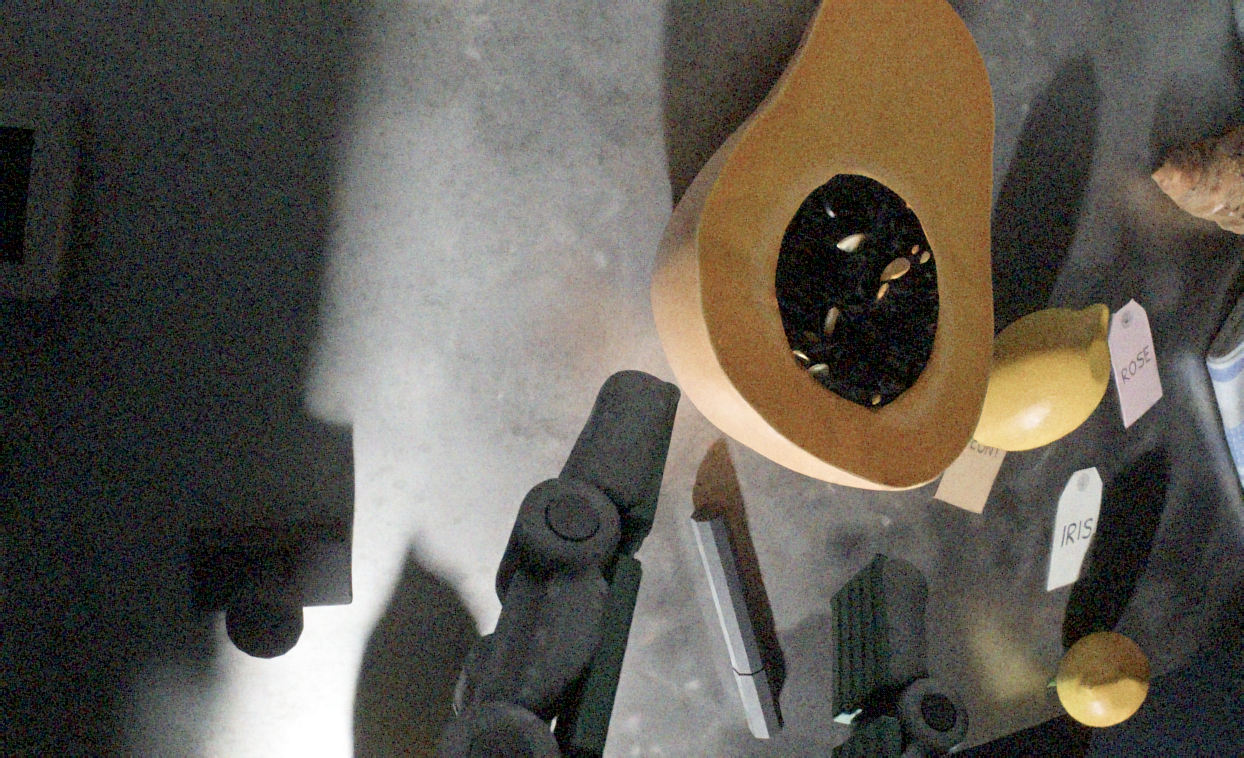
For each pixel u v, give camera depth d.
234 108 0.271
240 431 0.291
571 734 0.097
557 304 0.323
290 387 0.294
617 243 0.327
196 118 0.267
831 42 0.292
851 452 0.266
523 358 0.322
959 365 0.296
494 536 0.331
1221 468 0.501
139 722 0.293
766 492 0.370
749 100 0.334
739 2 0.325
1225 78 0.440
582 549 0.112
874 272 0.286
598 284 0.327
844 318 0.274
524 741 0.091
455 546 0.326
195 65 0.263
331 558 0.290
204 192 0.272
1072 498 0.443
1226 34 0.436
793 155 0.274
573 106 0.311
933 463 0.283
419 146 0.295
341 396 0.301
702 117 0.329
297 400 0.296
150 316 0.273
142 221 0.267
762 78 0.335
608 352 0.333
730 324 0.251
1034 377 0.346
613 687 0.101
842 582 0.395
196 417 0.284
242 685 0.306
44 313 0.259
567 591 0.109
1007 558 0.434
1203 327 0.465
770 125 0.271
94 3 0.247
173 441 0.283
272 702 0.311
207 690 0.301
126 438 0.277
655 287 0.276
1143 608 0.495
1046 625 0.458
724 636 0.372
